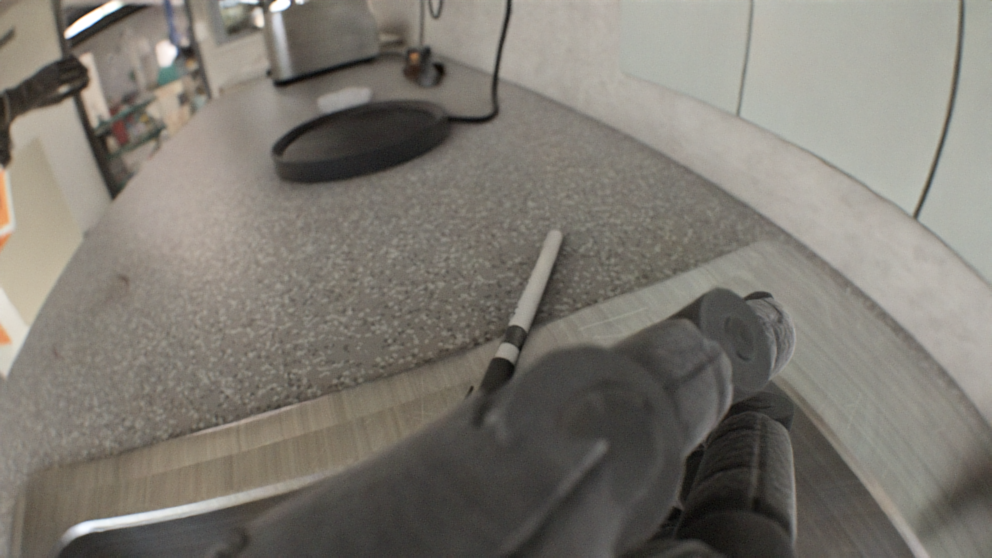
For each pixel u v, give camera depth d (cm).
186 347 19.1
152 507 11.8
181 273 24.8
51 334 20.7
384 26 135.9
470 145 36.4
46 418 14.7
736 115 24.4
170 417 15.5
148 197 38.7
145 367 18.0
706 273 20.3
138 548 12.1
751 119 22.9
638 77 31.9
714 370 5.1
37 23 100.8
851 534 11.0
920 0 7.9
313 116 52.2
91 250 30.5
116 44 847.5
